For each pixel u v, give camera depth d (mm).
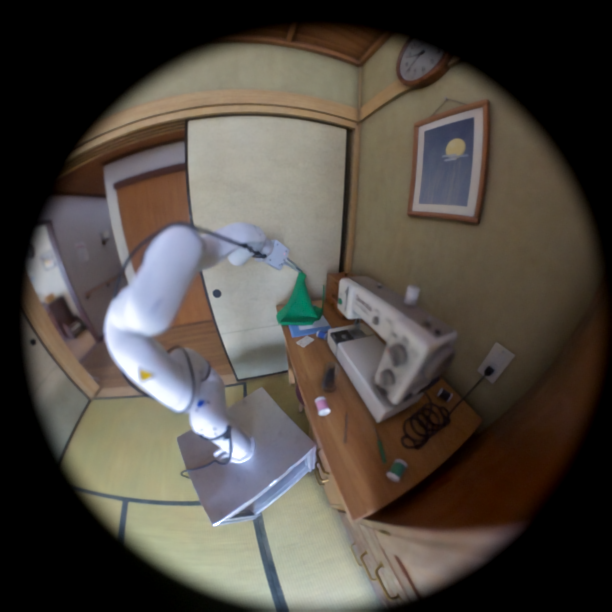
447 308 501
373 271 884
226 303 968
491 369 342
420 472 275
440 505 129
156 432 788
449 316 497
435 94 225
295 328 793
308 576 277
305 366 595
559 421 60
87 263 1206
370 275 917
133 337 196
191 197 603
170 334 1805
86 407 672
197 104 329
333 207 883
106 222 1461
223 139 503
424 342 271
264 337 1192
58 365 482
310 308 819
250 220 780
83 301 1173
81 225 963
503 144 163
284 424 577
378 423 405
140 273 153
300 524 509
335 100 503
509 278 283
